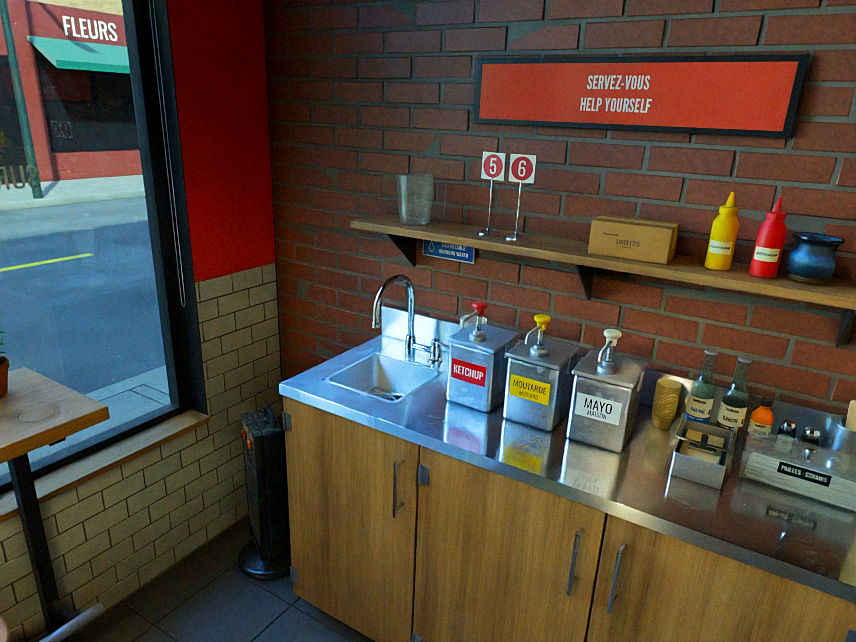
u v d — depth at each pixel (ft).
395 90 6.353
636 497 4.337
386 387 6.756
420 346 6.609
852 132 4.415
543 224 5.883
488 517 4.993
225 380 7.710
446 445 4.969
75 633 6.633
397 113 6.419
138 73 6.238
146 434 7.057
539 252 5.271
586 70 5.232
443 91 6.075
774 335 5.063
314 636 6.712
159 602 7.089
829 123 4.473
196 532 7.845
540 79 5.464
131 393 12.117
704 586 4.130
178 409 7.534
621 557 4.261
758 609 3.969
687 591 4.208
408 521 5.516
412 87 6.239
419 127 6.319
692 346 5.445
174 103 6.313
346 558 6.150
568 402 5.434
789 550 3.856
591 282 5.718
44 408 5.063
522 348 5.270
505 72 5.619
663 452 4.938
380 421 5.301
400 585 5.817
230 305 7.517
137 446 6.805
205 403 7.509
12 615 5.968
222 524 8.215
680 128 4.964
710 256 4.772
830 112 4.452
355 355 6.645
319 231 7.481
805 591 3.775
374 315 5.977
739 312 5.156
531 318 6.229
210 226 7.006
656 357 5.646
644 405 5.737
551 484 4.521
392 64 6.290
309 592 6.665
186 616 6.912
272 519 7.303
